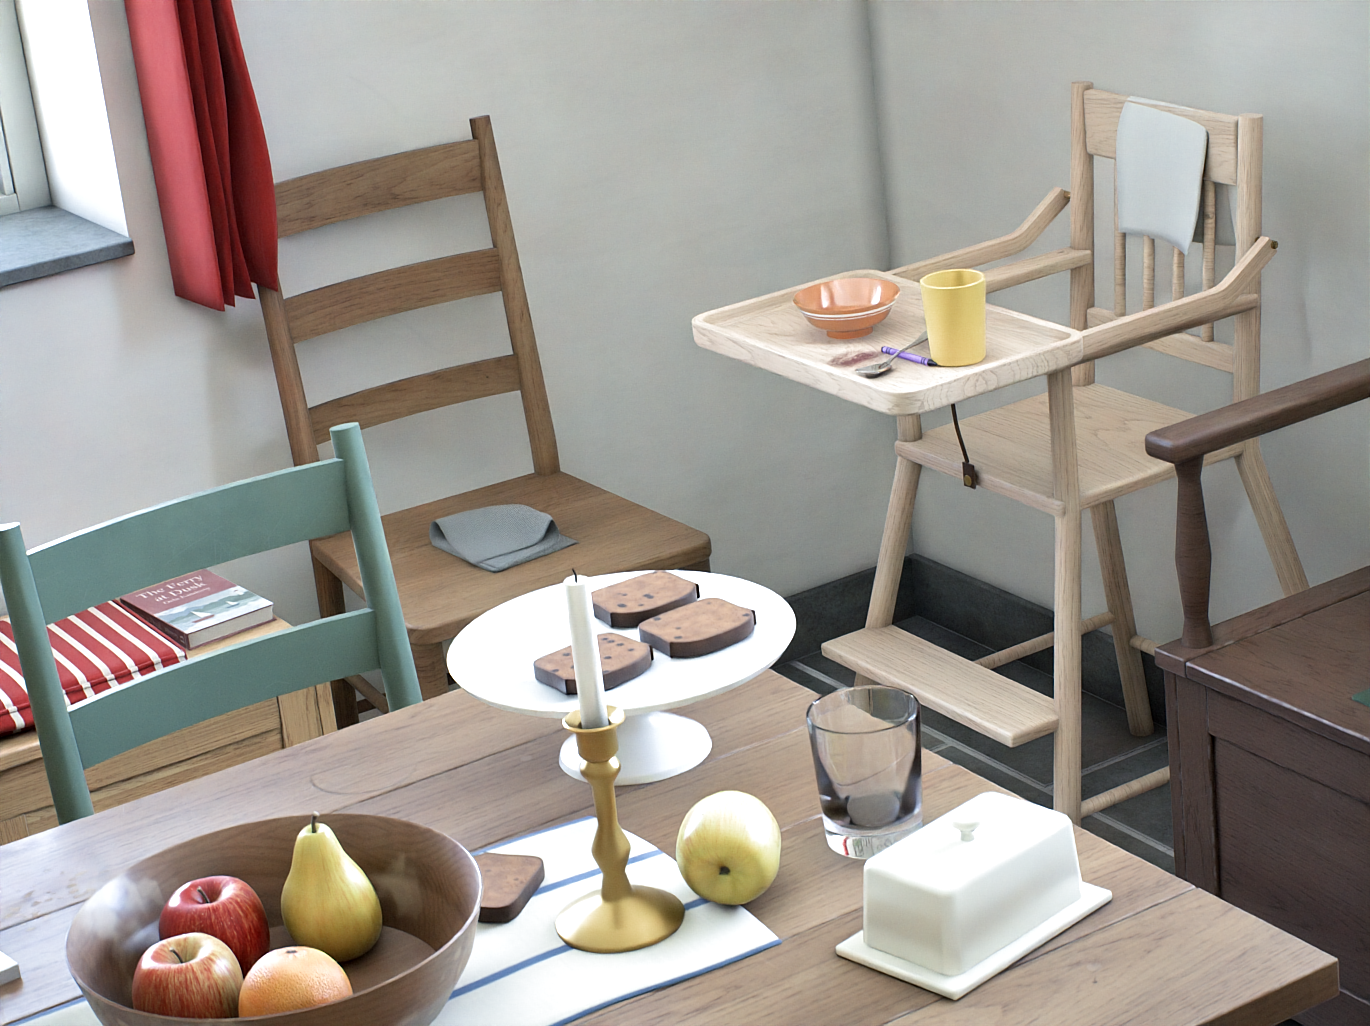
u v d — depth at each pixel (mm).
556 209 4031
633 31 4028
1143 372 3920
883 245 4344
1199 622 3206
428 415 4001
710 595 2420
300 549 3945
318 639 2715
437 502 3898
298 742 3532
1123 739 4056
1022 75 3965
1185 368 3844
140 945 2075
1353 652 3160
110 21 3626
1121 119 3549
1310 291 3600
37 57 3810
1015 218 4066
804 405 4338
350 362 3918
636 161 4081
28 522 3727
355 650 2733
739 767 2336
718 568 4325
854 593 4456
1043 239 4026
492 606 3533
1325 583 3343
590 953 2076
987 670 3541
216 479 3854
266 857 2133
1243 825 3209
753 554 4354
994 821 2049
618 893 2095
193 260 3687
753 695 2462
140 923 2082
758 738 2382
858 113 4263
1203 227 3489
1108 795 3445
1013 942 2014
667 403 4206
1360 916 3082
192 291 3715
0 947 2183
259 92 3754
